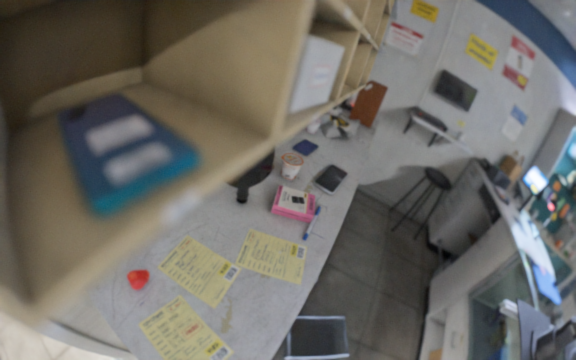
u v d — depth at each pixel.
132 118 0.144
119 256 0.079
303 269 0.440
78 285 0.058
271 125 0.176
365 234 1.766
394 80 1.583
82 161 0.095
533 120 0.921
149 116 0.152
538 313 0.234
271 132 0.179
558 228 0.904
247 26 0.141
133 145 0.119
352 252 1.584
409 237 1.833
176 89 0.216
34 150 0.098
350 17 0.199
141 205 0.097
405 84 1.547
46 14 0.080
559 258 0.769
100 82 0.190
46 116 0.136
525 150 1.073
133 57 0.214
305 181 0.695
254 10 0.132
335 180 0.719
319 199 0.639
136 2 0.169
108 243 0.075
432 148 1.659
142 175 0.101
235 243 0.459
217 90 0.187
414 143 1.739
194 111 0.194
